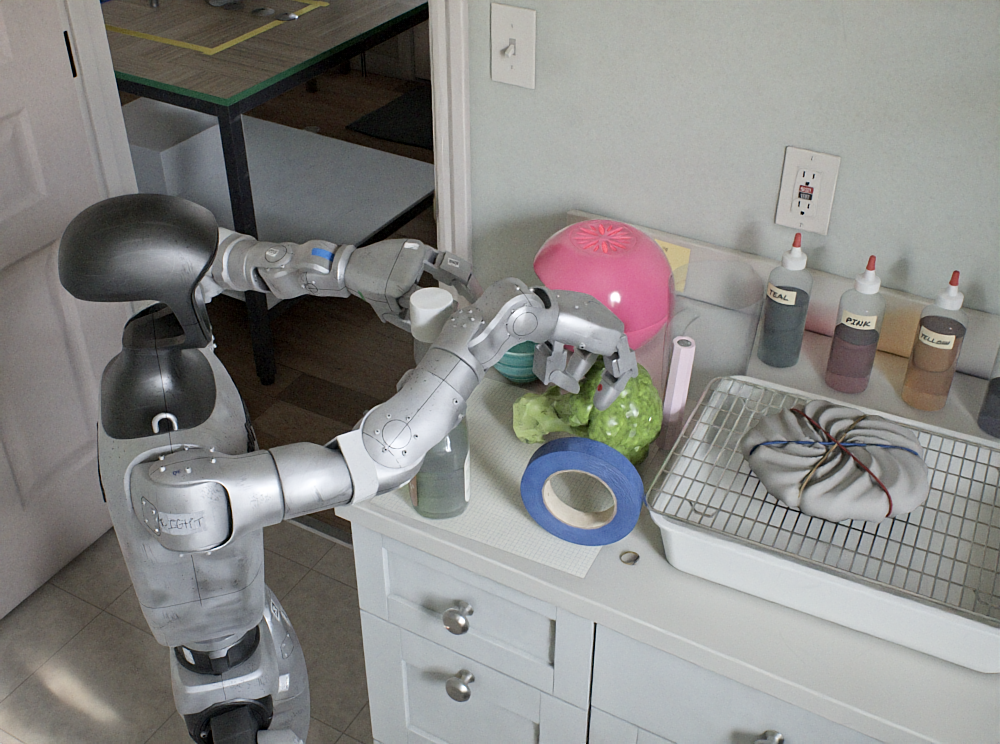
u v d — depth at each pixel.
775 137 1.457
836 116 1.403
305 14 2.981
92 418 2.372
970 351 1.451
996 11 1.252
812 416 1.211
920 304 1.453
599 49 1.520
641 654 1.180
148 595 1.087
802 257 1.409
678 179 1.559
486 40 1.602
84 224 0.952
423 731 1.489
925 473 1.121
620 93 1.537
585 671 1.242
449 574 1.277
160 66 2.666
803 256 1.411
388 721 1.508
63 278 0.953
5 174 2.001
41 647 2.242
